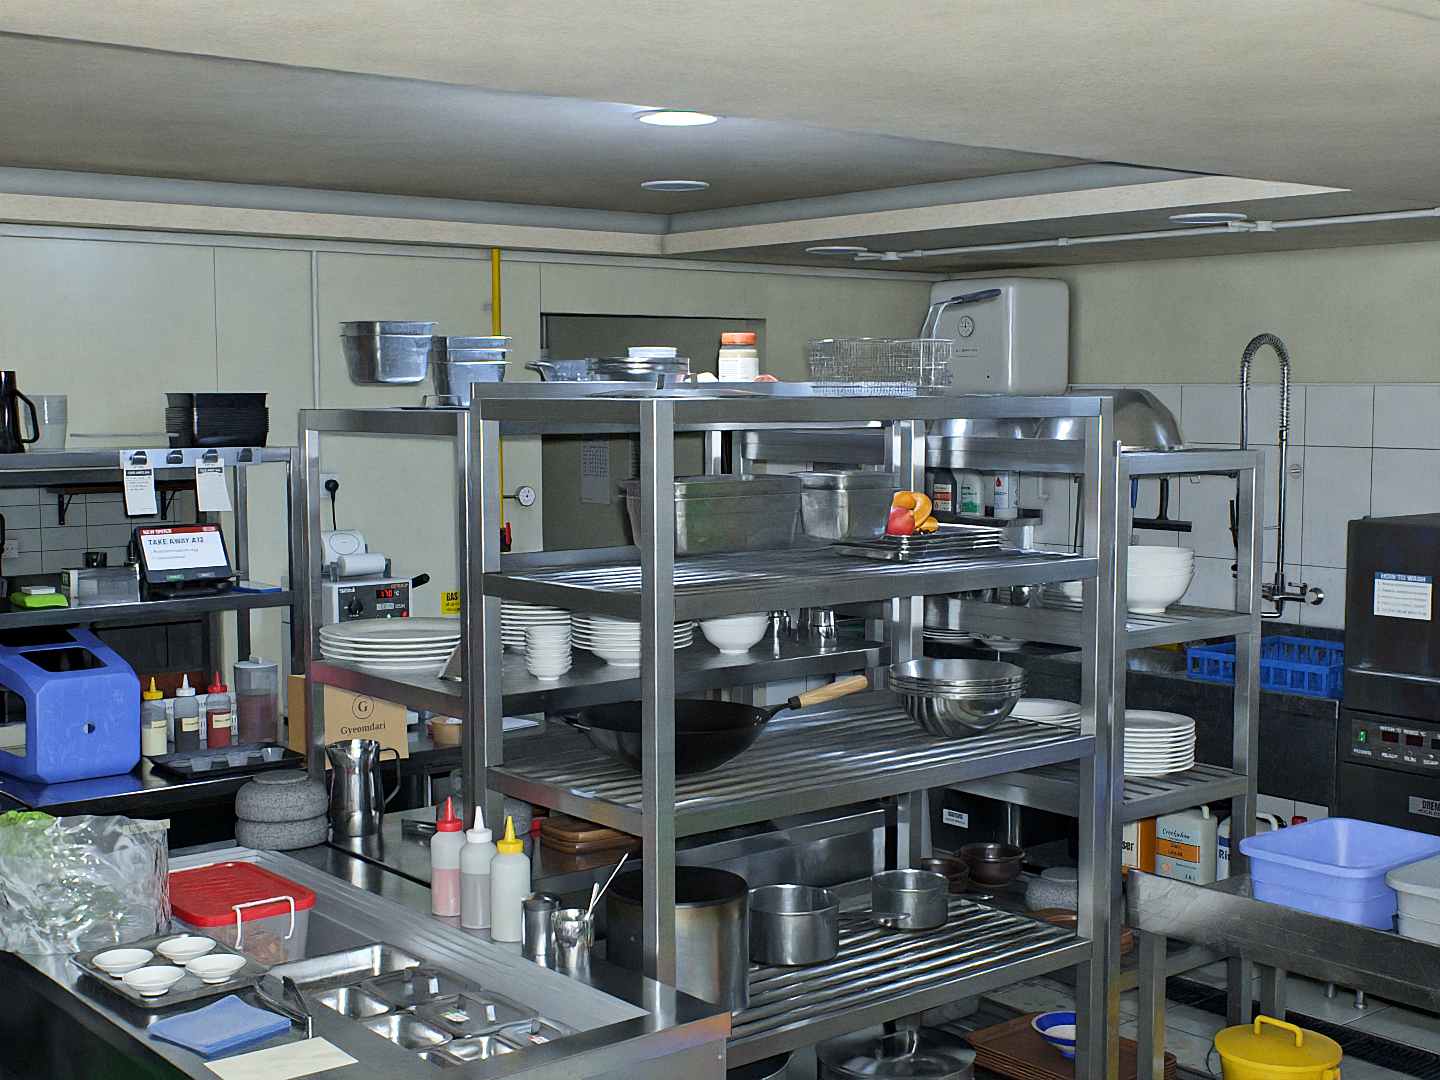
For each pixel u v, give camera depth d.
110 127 4.258
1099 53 2.502
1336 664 5.738
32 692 4.626
